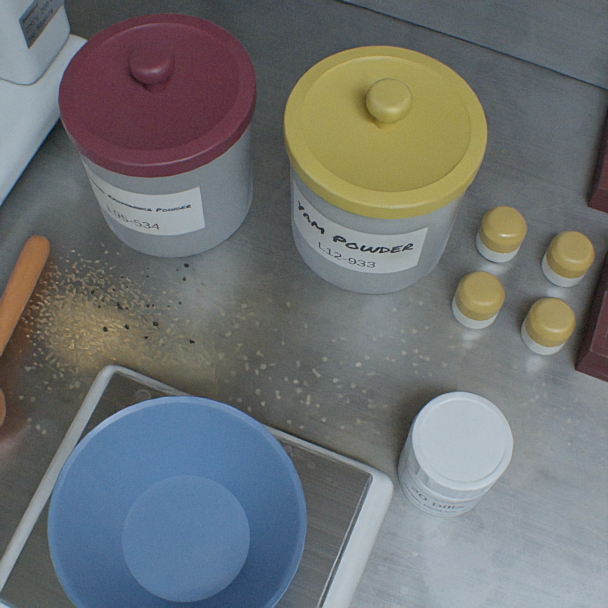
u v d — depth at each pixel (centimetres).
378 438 49.6
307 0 64.5
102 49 47.9
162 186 48.7
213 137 45.2
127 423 40.8
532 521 47.6
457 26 62.0
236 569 41.6
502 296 50.8
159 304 52.9
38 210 55.6
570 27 57.9
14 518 46.8
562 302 50.5
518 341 52.5
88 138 45.0
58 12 53.4
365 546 43.5
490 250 53.7
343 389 50.8
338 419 50.0
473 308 50.5
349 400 50.5
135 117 45.8
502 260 54.4
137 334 52.0
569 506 48.1
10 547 42.8
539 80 61.7
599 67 59.9
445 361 51.8
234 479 42.7
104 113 45.9
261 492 41.5
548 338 50.0
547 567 46.5
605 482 48.7
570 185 57.7
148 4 63.9
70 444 45.2
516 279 54.4
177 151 44.7
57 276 53.5
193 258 54.3
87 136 45.0
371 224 46.2
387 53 48.1
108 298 52.9
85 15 63.3
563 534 47.3
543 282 54.3
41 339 51.6
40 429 49.1
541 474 48.9
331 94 46.8
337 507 43.4
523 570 46.4
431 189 44.1
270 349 51.8
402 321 52.8
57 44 54.9
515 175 57.9
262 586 38.5
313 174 44.3
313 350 51.8
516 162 58.4
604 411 50.6
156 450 42.3
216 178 49.4
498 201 56.9
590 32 57.5
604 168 55.4
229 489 43.2
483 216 53.5
